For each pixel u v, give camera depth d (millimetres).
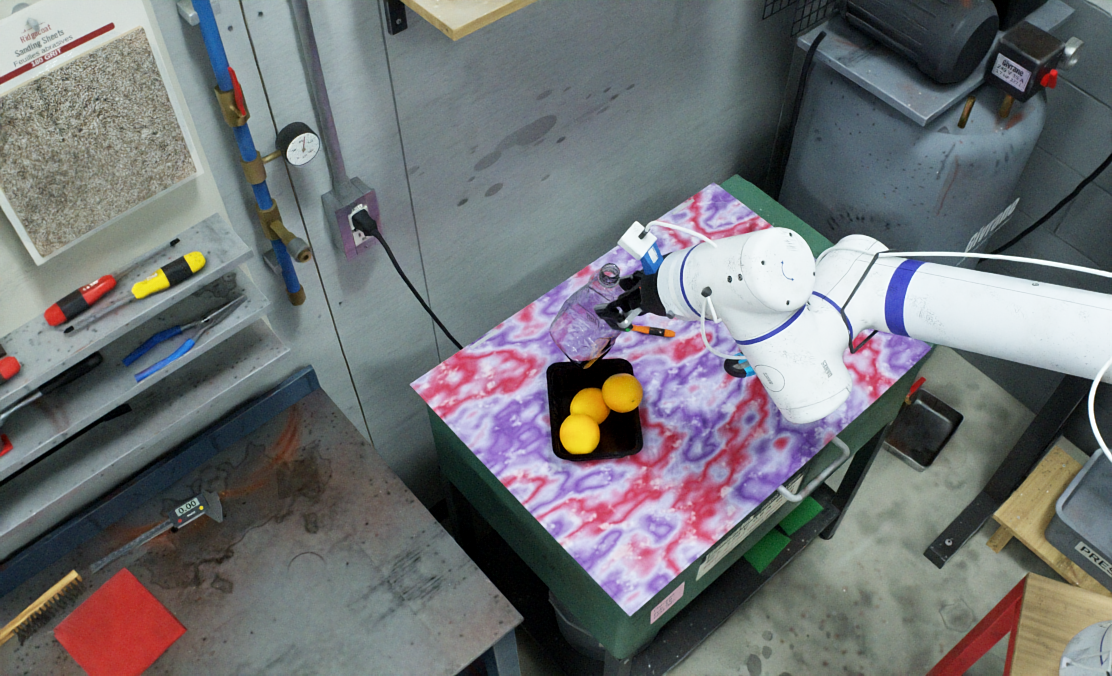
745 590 2247
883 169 1911
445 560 1534
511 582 2250
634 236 1268
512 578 2256
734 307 1162
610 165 1999
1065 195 2269
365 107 1434
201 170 1214
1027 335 1077
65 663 1408
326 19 1280
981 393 2788
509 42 1558
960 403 2766
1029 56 1667
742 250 1129
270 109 1317
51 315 1179
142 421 1384
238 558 1525
